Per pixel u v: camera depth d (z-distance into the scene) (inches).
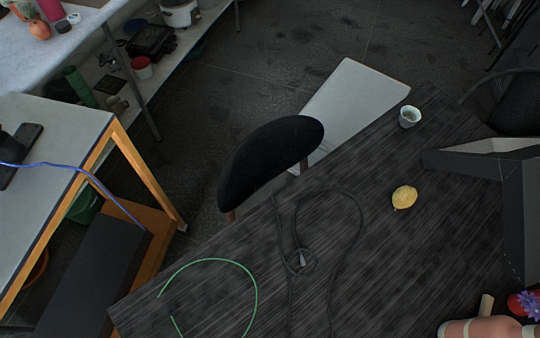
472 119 41.26
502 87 79.94
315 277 30.23
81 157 27.66
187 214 63.76
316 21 99.51
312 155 59.19
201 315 28.23
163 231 52.85
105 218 49.70
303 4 105.06
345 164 37.12
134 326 27.50
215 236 32.39
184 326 27.67
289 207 34.19
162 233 52.66
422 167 36.98
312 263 30.97
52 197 25.44
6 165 26.68
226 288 29.62
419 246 31.79
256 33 95.54
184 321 27.90
